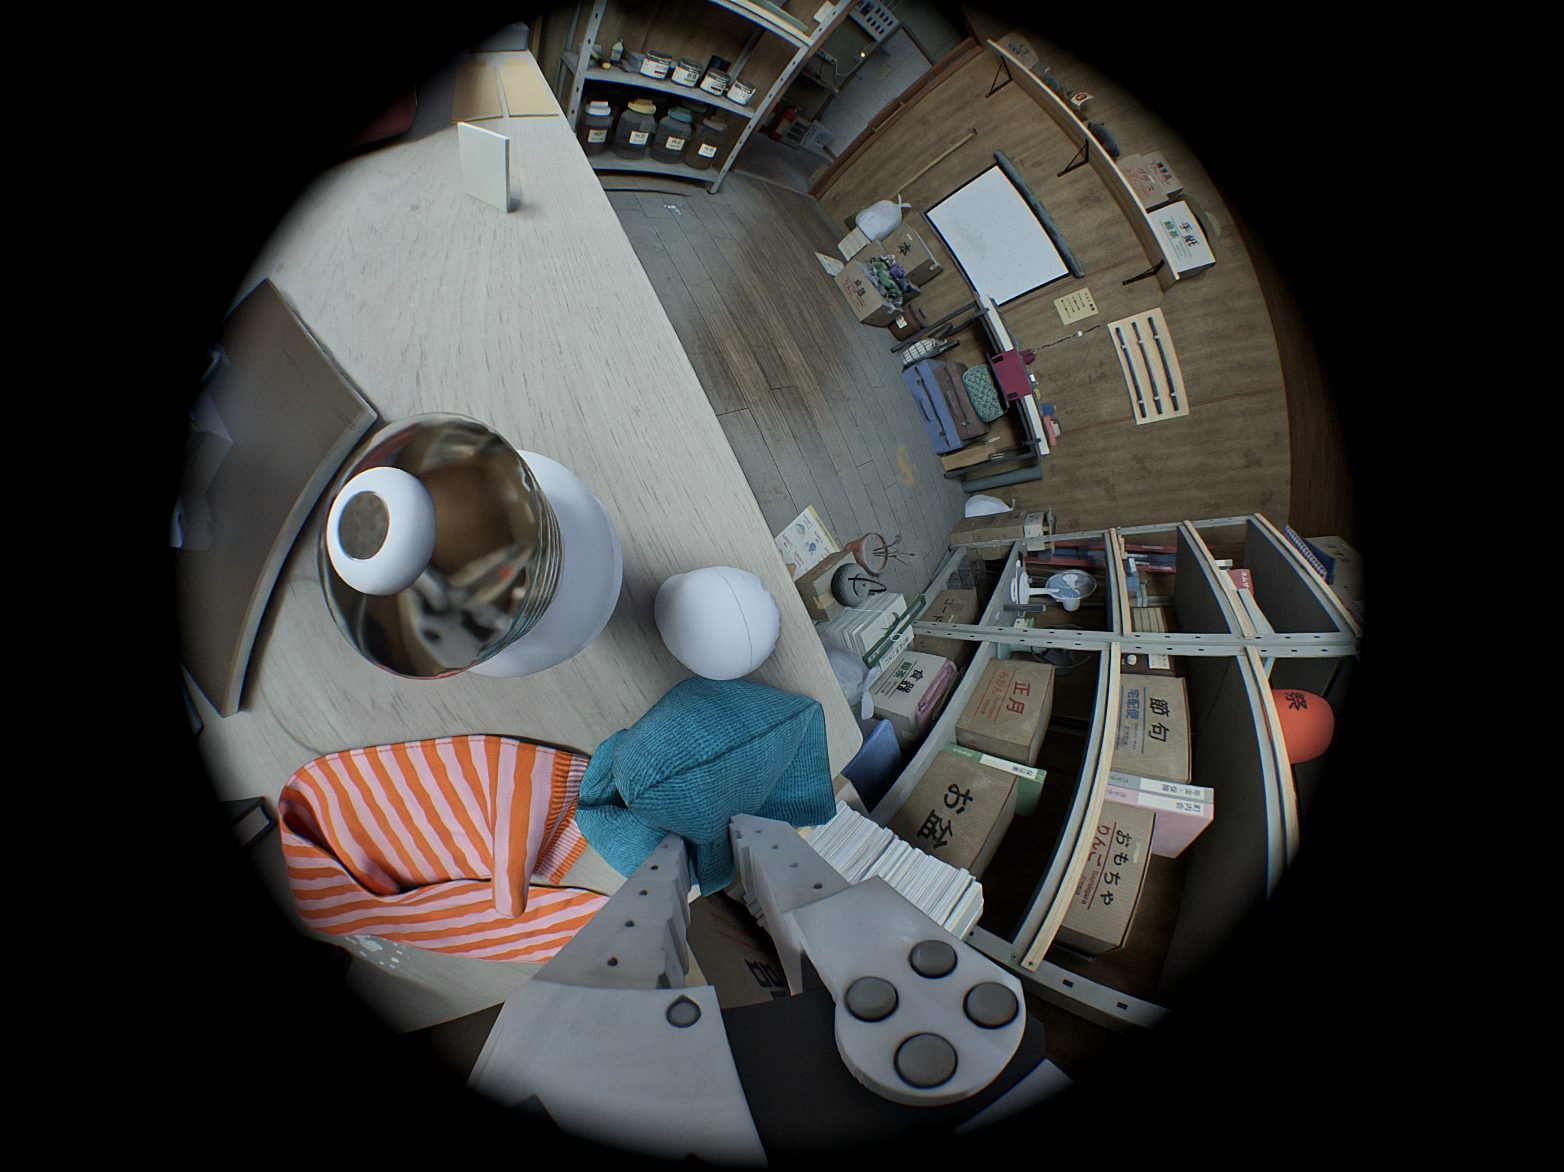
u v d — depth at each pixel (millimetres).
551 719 101
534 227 84
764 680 157
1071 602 1136
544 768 88
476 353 83
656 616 114
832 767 182
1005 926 351
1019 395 1200
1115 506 1261
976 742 707
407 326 59
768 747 92
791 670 167
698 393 144
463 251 65
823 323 1337
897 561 1497
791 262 1258
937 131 628
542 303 97
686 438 140
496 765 79
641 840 71
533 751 89
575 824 95
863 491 1379
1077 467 1390
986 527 1631
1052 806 579
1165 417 770
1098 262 628
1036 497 1727
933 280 1446
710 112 573
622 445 123
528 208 79
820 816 93
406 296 54
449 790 68
